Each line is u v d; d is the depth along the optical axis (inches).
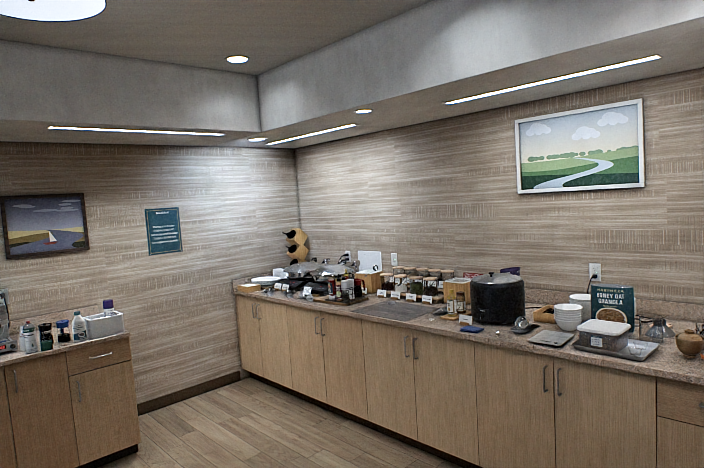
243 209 185.50
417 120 146.93
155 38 110.11
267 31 110.88
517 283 111.73
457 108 130.07
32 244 137.01
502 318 111.11
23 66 105.98
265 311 168.42
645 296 110.81
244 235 185.91
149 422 152.74
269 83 143.92
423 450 125.26
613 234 114.58
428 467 117.49
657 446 81.25
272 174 194.64
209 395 171.87
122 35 106.66
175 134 141.97
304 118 133.50
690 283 103.99
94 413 123.28
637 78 105.52
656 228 107.77
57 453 117.38
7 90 103.98
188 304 170.35
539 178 126.13
